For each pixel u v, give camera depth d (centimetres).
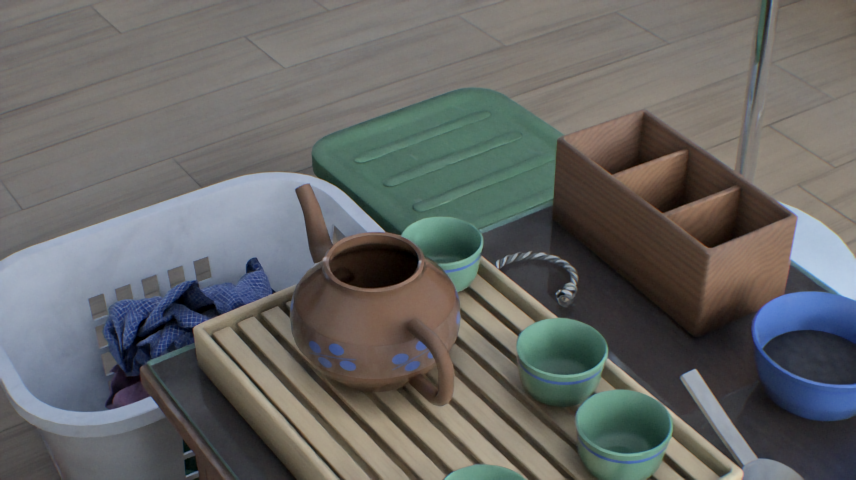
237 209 166.1
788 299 105.2
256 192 165.9
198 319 153.1
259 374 103.9
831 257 188.3
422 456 96.5
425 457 96.4
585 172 116.3
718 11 253.9
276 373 108.3
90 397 167.1
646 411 94.5
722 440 98.3
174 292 154.2
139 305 157.4
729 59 239.2
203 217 164.3
